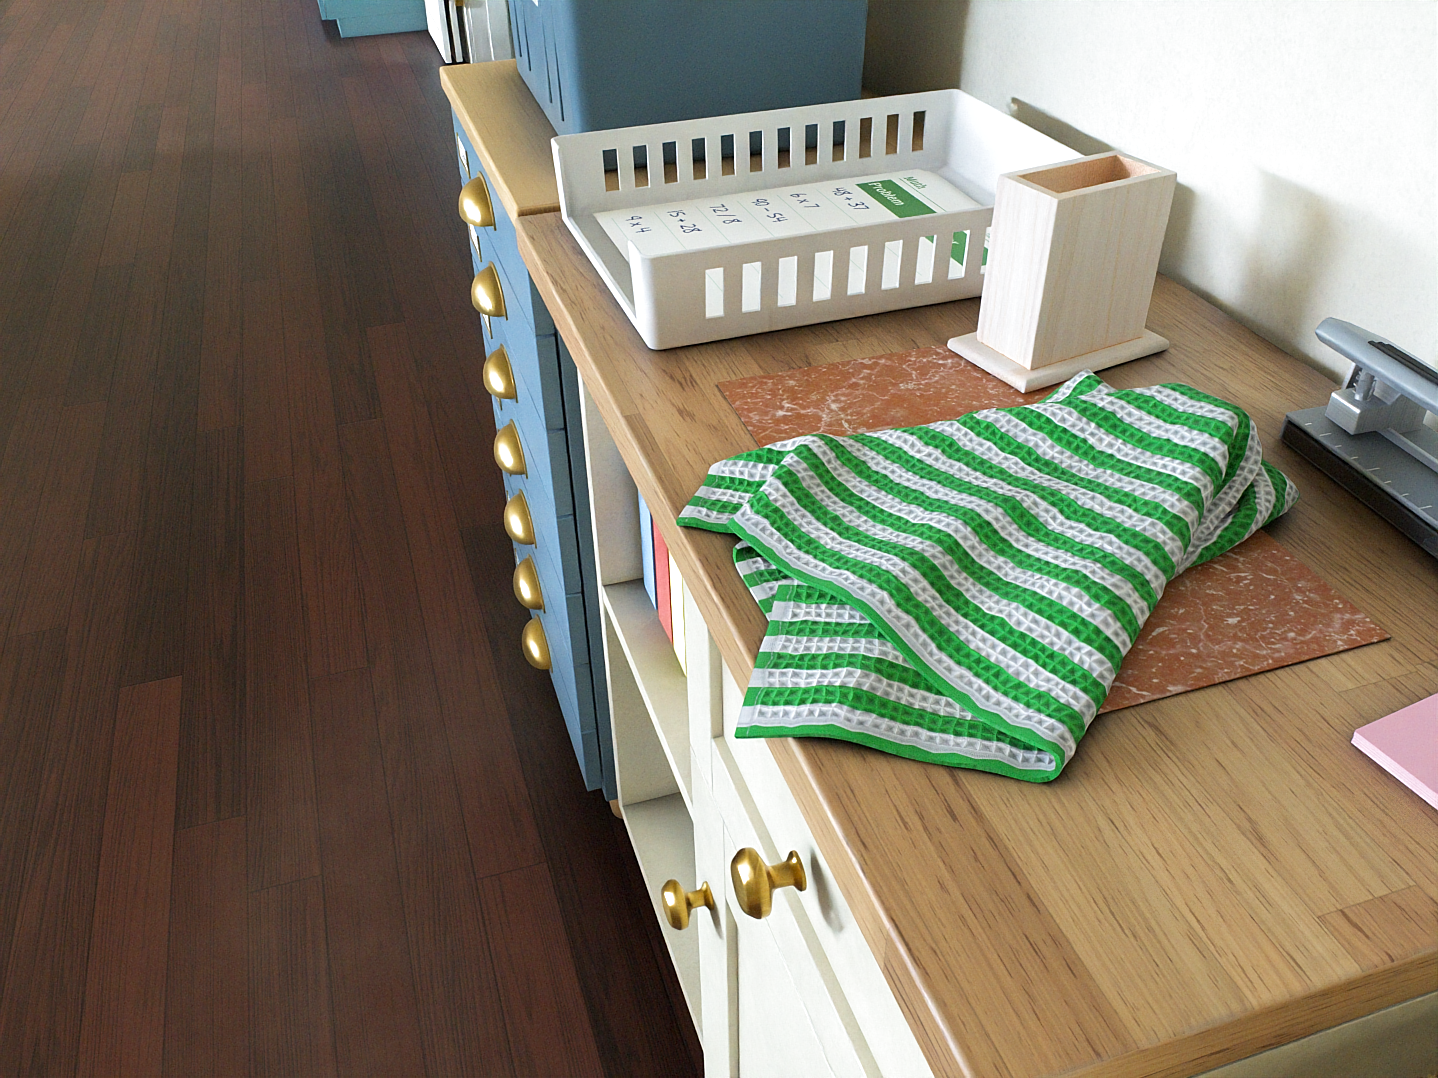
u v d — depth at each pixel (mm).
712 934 851
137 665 1699
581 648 1272
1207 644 524
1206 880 423
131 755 1555
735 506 616
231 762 1541
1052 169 698
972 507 566
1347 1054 424
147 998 1264
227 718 1608
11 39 4875
